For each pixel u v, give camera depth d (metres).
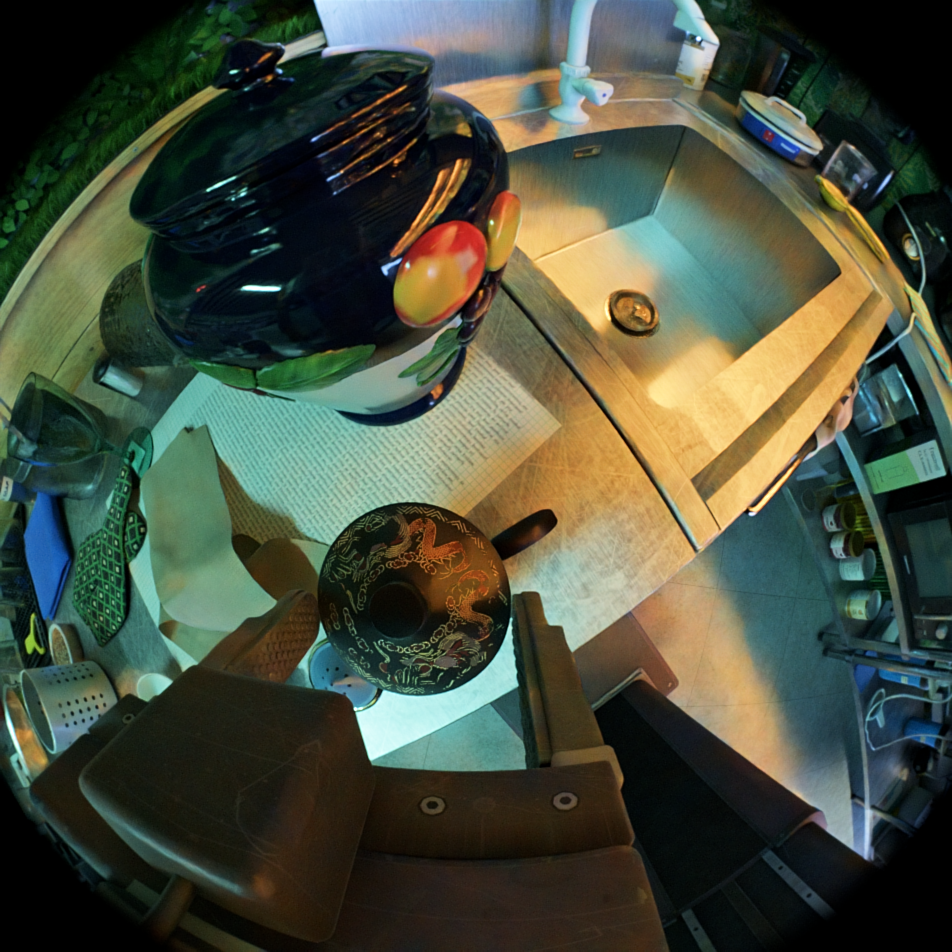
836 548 0.835
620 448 0.297
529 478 0.296
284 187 0.082
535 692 0.092
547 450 0.299
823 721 0.919
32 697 0.158
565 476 0.295
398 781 0.051
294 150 0.070
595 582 0.280
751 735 0.955
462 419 0.305
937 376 0.295
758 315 0.596
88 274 0.253
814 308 0.327
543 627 0.125
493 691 0.269
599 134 0.401
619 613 0.275
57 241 0.172
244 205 0.081
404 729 0.265
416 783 0.051
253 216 0.089
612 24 0.246
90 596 0.285
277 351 0.121
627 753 0.550
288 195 0.086
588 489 0.292
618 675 0.818
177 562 0.255
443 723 0.265
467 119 0.110
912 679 0.551
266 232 0.097
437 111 0.107
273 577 0.285
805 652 0.995
